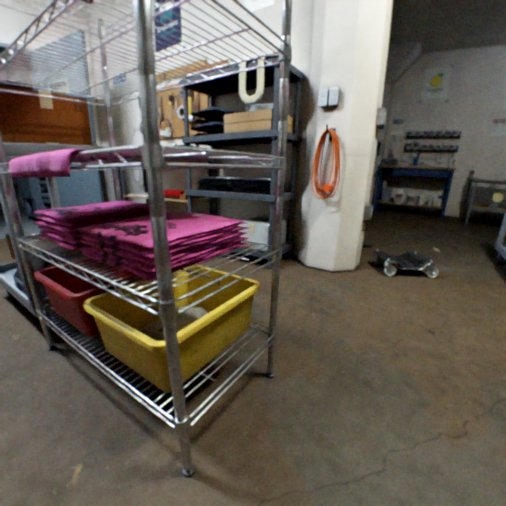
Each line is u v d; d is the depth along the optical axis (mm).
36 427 736
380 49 1512
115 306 807
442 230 3604
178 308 1008
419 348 1126
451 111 4470
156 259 437
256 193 1926
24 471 613
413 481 615
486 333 1224
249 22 1939
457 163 4651
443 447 695
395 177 5311
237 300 761
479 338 1187
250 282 886
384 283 1804
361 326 1295
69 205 3038
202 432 753
